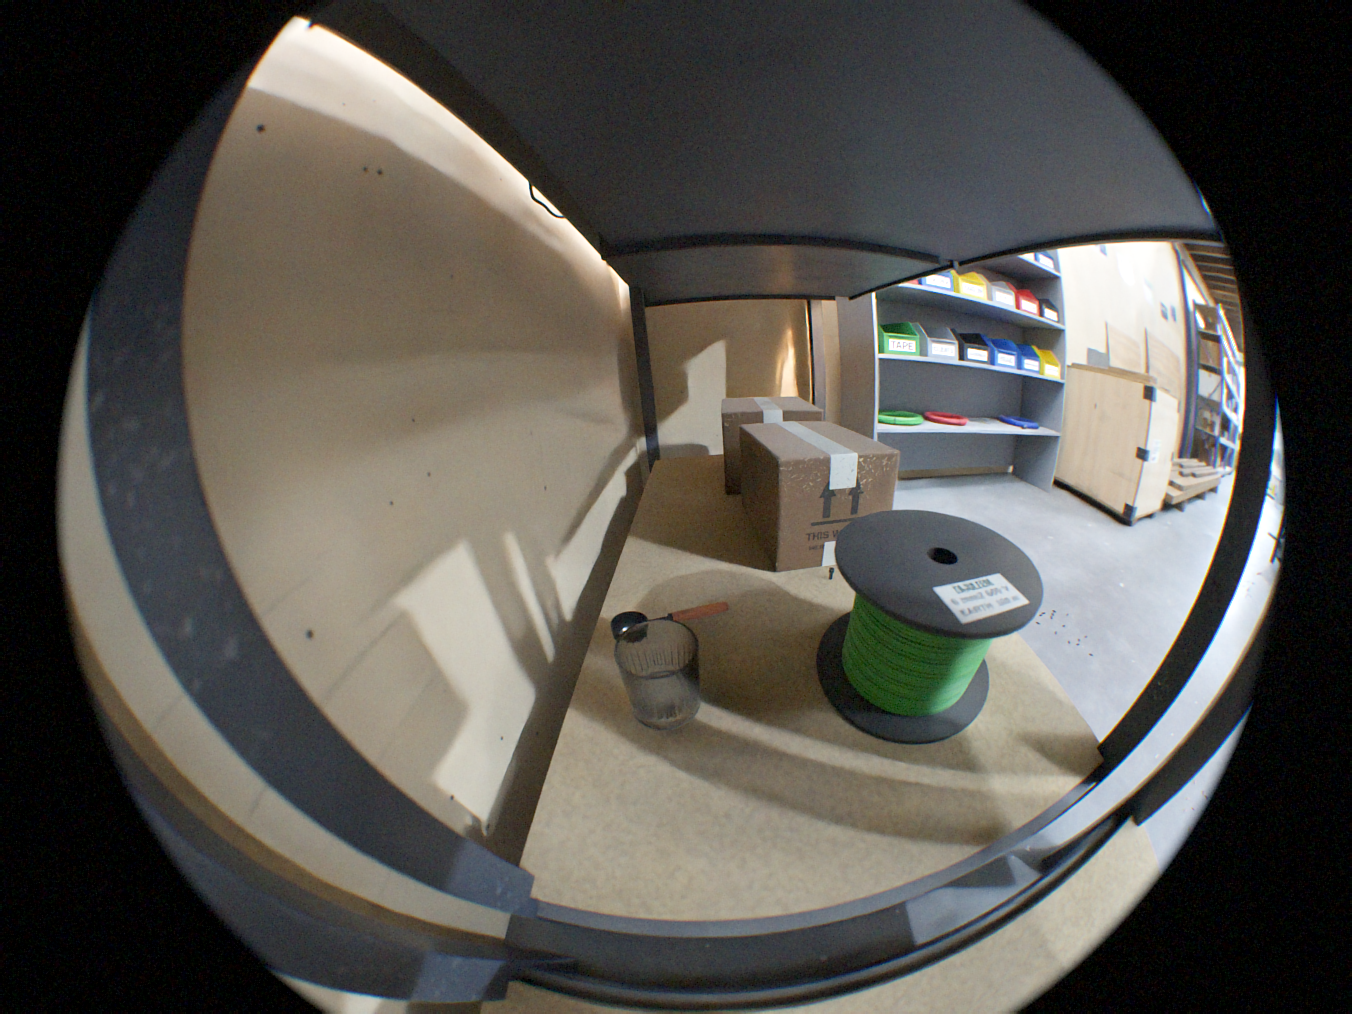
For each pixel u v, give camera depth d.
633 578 0.614
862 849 0.169
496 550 0.393
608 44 0.070
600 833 0.219
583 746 0.311
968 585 0.240
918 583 0.261
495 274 0.376
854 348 1.076
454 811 0.213
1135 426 0.522
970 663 0.237
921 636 0.248
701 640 0.455
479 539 0.360
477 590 0.345
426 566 0.269
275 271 0.090
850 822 0.197
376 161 0.131
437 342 0.283
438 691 0.252
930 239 0.321
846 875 0.151
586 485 0.759
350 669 0.163
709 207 0.316
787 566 0.576
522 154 0.257
